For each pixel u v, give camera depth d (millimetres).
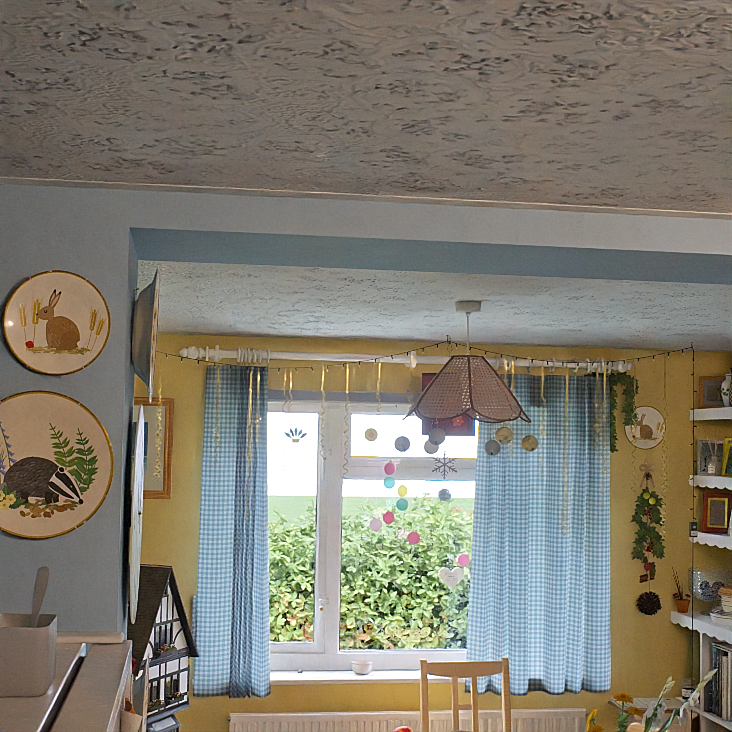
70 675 1565
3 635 1381
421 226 2326
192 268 3274
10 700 1365
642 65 1469
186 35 1393
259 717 5122
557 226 2367
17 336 2184
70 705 1356
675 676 5511
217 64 1499
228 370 5167
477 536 5318
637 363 5575
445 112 1697
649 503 5502
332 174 2102
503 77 1530
